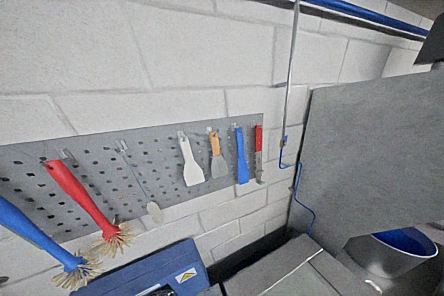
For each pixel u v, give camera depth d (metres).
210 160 0.457
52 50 0.241
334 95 0.470
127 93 0.310
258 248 0.986
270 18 0.372
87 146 0.301
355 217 0.533
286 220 0.991
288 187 0.793
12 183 0.274
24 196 0.291
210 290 0.594
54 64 0.248
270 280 0.589
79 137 0.289
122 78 0.295
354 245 0.840
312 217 0.734
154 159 0.376
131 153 0.345
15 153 0.259
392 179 0.404
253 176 0.588
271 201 0.784
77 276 0.340
